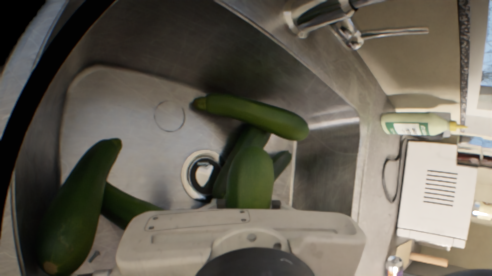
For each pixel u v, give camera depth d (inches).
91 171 3.19
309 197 17.75
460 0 5.20
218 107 8.27
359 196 17.25
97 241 5.16
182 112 7.24
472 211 27.76
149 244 3.44
